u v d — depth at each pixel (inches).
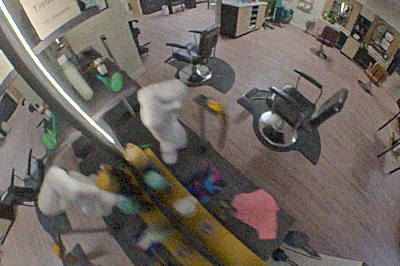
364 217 44.98
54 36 6.75
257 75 94.37
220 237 18.79
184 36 129.77
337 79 96.81
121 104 40.80
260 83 90.18
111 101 16.50
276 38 128.54
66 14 6.33
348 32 104.08
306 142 68.03
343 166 60.32
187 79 91.06
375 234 37.88
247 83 90.15
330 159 62.94
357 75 104.97
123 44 74.41
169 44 68.98
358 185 54.05
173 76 96.01
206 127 74.67
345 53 121.50
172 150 26.07
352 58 123.73
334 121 74.56
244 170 63.35
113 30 63.24
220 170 30.30
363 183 53.99
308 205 53.55
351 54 114.94
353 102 83.46
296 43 125.81
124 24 65.31
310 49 119.43
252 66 99.77
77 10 6.87
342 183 56.10
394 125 71.96
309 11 125.55
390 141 52.31
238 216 25.65
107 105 16.32
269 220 24.82
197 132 73.46
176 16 171.85
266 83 90.22
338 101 33.11
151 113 16.76
